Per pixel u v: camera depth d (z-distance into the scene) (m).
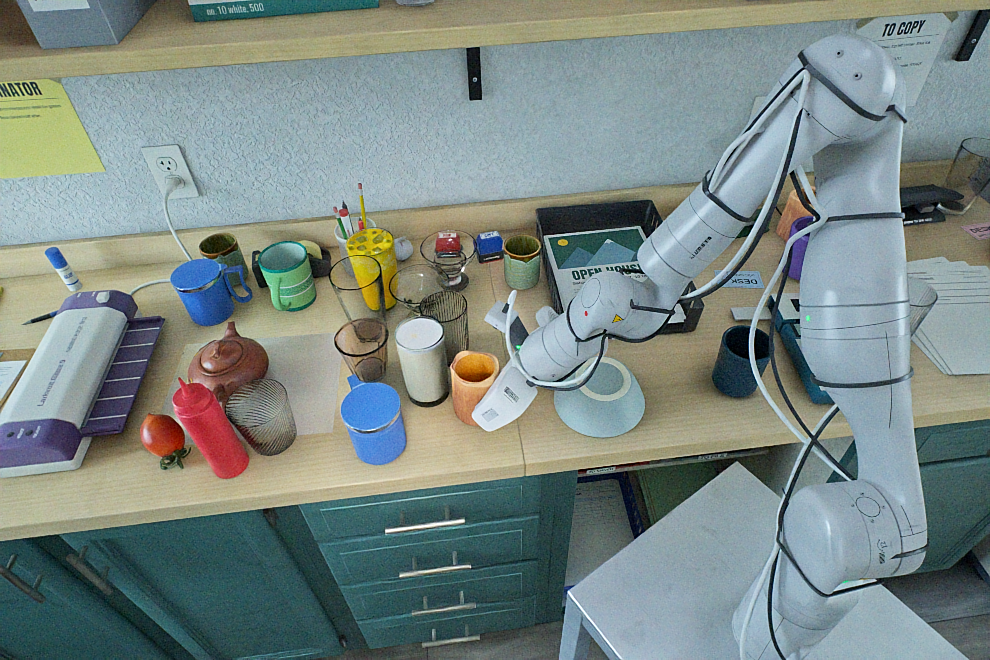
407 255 1.288
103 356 1.045
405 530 1.016
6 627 1.176
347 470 0.943
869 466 0.616
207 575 1.132
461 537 1.134
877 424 0.579
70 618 1.183
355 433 0.886
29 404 0.950
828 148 0.610
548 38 0.828
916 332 1.116
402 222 1.324
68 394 0.967
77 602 1.122
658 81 1.195
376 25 0.816
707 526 0.920
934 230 1.333
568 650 0.982
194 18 0.838
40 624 1.185
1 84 1.051
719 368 0.998
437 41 0.813
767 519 0.925
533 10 0.842
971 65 1.254
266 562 1.106
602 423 0.959
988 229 1.330
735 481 0.972
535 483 1.038
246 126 1.156
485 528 1.125
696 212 0.644
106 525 0.920
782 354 1.089
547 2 0.864
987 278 1.212
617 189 1.352
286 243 1.181
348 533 1.076
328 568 1.195
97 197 1.218
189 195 1.235
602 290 0.720
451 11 0.847
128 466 0.958
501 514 1.096
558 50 1.130
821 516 0.582
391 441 0.916
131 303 1.153
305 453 0.967
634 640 0.809
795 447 1.390
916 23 1.177
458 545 1.152
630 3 0.852
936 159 1.408
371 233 1.128
